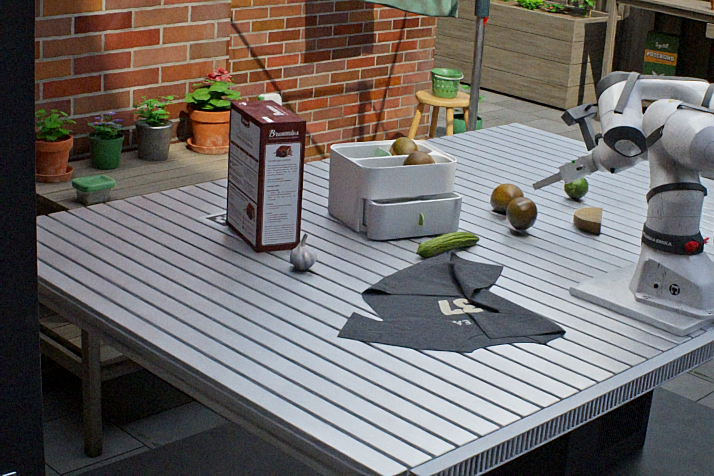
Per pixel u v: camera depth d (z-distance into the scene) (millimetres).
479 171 3361
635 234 2935
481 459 1899
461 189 3189
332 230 2818
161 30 3874
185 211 2874
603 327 2382
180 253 2617
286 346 2200
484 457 1898
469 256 2712
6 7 1210
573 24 8009
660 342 2323
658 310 2430
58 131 3545
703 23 7942
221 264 2564
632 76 2715
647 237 2470
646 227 2476
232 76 5956
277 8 6040
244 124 2647
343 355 2181
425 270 2574
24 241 1303
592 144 2836
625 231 2952
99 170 3681
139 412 3820
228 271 2529
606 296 2486
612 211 3098
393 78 6773
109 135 3676
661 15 8195
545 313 2427
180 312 2311
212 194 3010
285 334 2250
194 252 2620
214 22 4018
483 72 8625
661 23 8207
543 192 3214
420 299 2448
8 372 1333
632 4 7670
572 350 2264
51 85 3639
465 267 2556
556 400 2063
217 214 2868
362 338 2251
